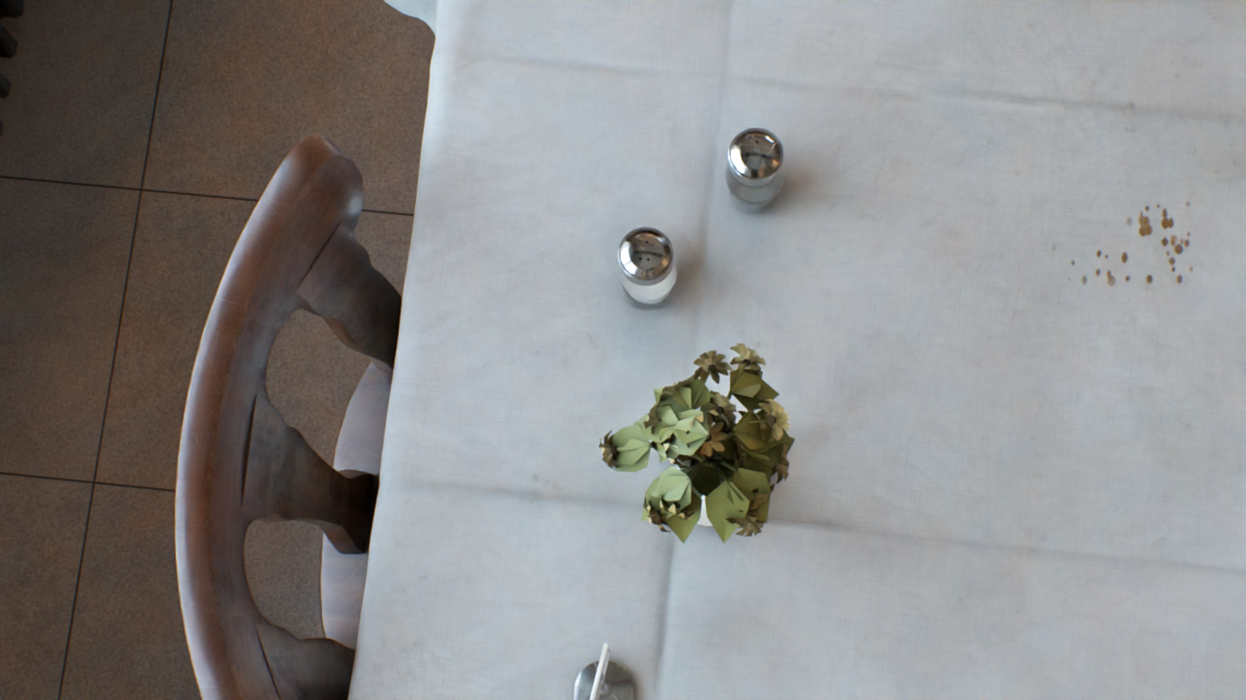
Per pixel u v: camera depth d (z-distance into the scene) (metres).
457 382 1.609
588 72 1.657
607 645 1.465
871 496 1.578
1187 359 1.590
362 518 1.873
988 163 1.628
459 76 1.660
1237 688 1.537
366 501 1.881
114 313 2.413
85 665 2.330
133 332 2.408
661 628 1.564
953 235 1.617
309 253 1.633
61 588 2.349
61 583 2.351
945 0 1.657
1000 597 1.558
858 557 1.568
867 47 1.652
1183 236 1.610
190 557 1.537
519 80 1.658
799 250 1.620
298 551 2.347
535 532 1.582
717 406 1.407
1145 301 1.600
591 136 1.646
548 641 1.565
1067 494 1.572
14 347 2.410
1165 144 1.625
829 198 1.627
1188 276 1.603
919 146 1.633
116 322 2.411
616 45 1.661
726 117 1.645
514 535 1.582
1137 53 1.641
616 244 1.626
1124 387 1.587
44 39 2.487
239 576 1.583
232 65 2.471
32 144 2.460
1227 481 1.569
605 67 1.658
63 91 2.472
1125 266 1.606
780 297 1.613
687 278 1.619
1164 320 1.597
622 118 1.648
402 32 2.471
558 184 1.639
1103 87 1.637
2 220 2.442
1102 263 1.608
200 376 1.569
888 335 1.603
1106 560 1.561
